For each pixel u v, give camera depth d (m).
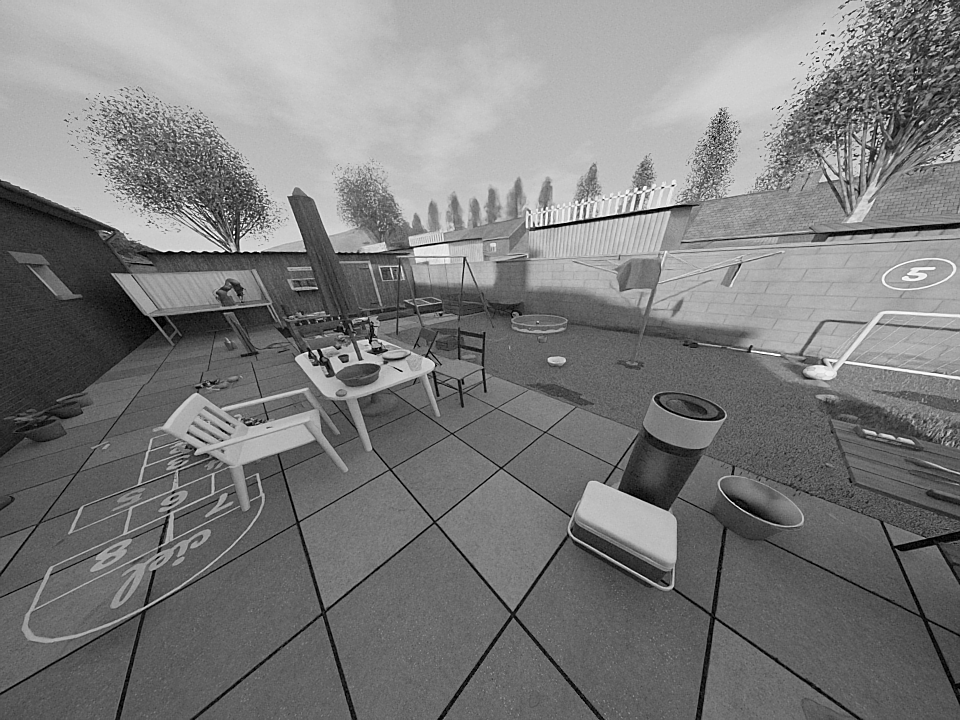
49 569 1.200
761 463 1.651
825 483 1.490
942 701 0.759
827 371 2.591
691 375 2.921
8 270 3.093
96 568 1.197
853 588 1.021
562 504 1.424
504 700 0.792
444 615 0.990
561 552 1.189
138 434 2.221
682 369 3.088
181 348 4.869
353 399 1.714
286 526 1.363
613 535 1.014
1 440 2.072
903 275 2.633
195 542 1.296
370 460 1.810
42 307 3.283
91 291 4.611
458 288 7.939
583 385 2.786
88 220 5.208
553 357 3.461
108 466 1.853
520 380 2.965
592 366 3.280
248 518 1.416
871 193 5.949
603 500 1.155
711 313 3.850
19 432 2.061
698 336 4.083
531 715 0.763
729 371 2.984
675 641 0.899
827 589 1.021
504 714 0.767
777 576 1.069
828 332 3.133
